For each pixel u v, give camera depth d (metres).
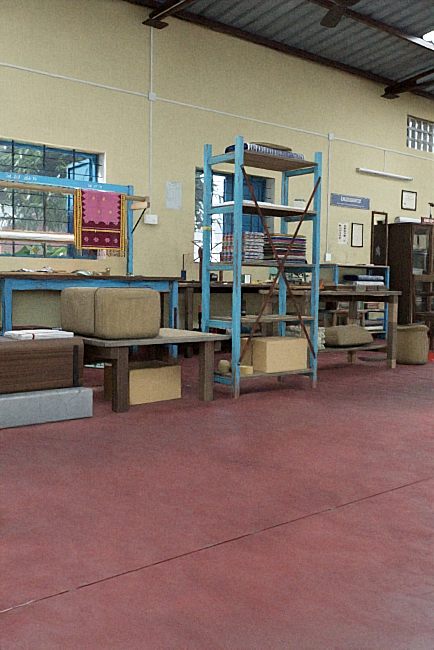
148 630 1.412
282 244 4.478
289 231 7.947
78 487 2.370
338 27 7.223
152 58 6.578
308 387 4.690
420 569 1.732
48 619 1.451
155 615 1.475
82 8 6.070
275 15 6.870
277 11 6.788
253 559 1.779
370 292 5.533
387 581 1.660
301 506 2.204
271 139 7.666
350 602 1.548
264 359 4.422
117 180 6.414
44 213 6.044
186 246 6.989
